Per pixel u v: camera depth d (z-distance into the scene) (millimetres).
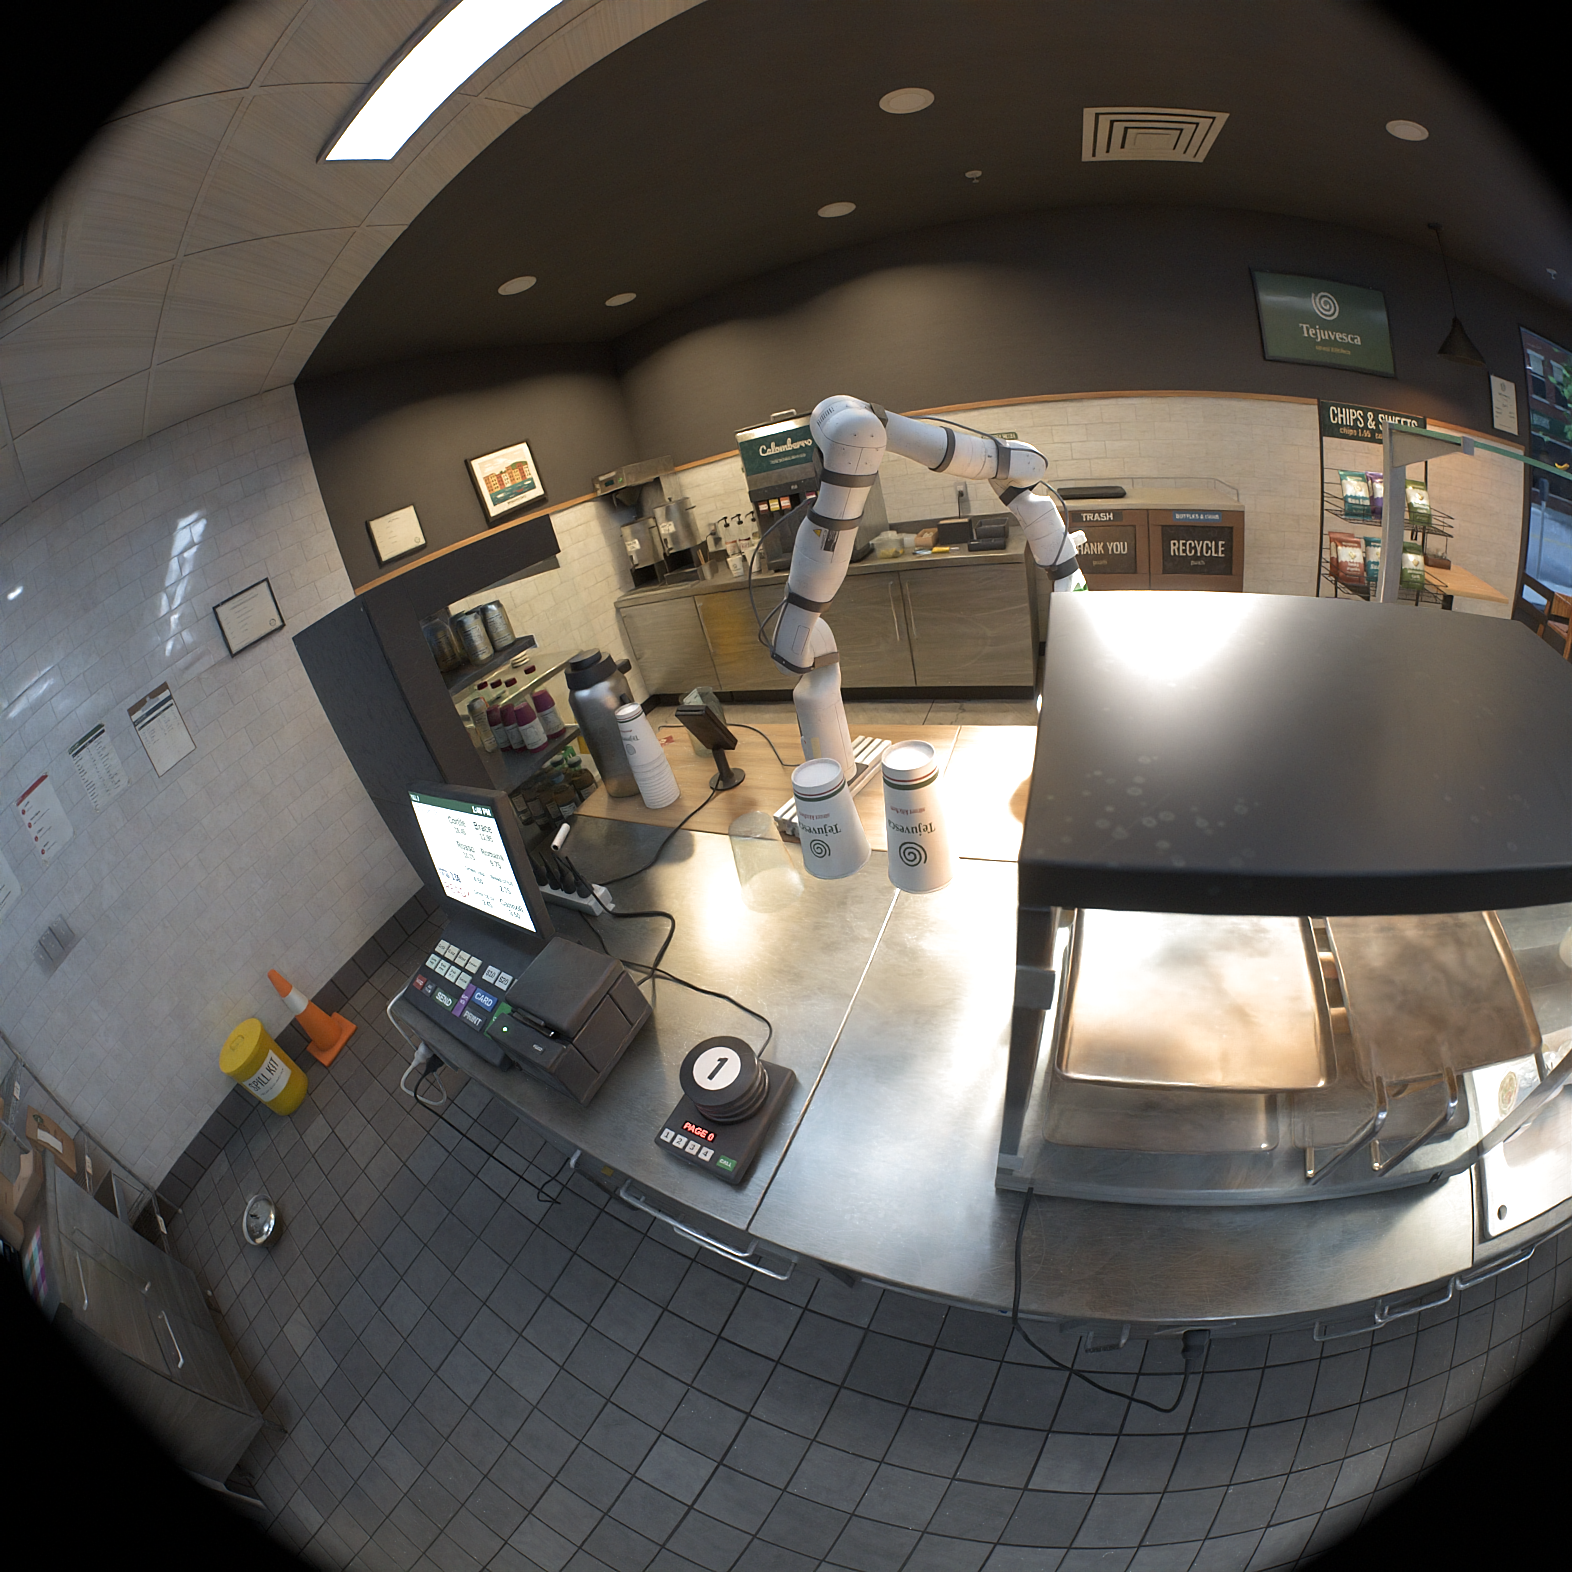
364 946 2185
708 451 3652
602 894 1050
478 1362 754
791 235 2241
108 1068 802
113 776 1070
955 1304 799
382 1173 1278
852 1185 535
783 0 502
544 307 2294
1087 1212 434
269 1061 1431
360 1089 1601
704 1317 925
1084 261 2114
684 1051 745
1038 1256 409
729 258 2411
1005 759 1186
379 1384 590
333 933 2043
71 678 854
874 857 1023
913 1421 631
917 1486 477
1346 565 1535
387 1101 1555
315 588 1933
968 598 2829
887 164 1527
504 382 2706
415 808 921
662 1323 913
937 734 1337
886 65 822
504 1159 1359
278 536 1712
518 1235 1129
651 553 3667
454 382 2402
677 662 3848
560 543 3304
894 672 3241
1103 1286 356
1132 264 2008
